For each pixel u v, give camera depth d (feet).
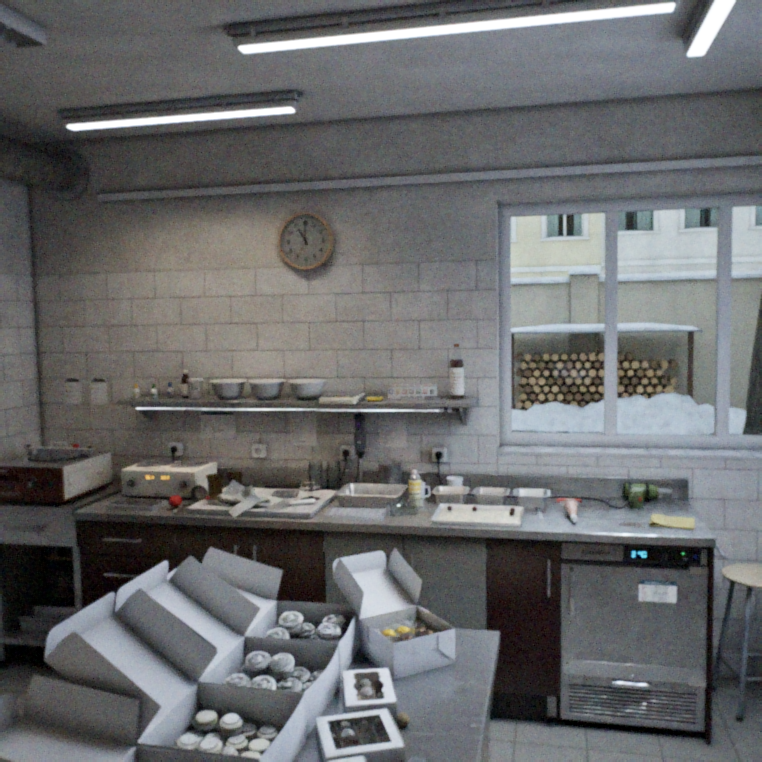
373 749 5.332
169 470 13.361
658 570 10.835
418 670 6.701
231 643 6.495
